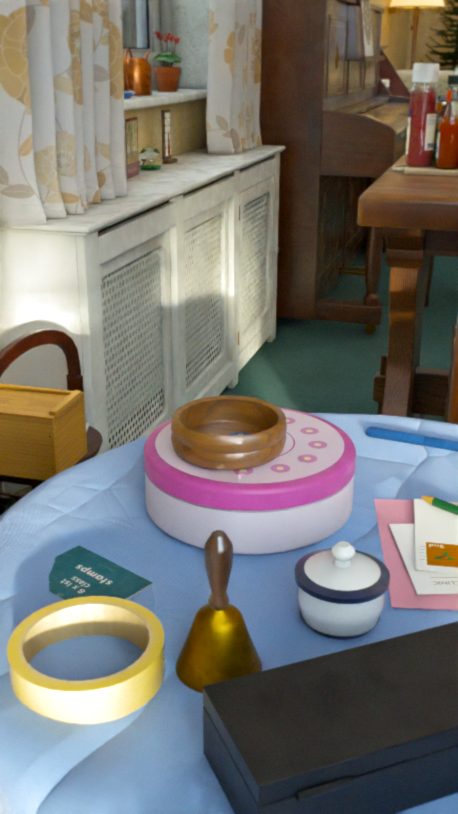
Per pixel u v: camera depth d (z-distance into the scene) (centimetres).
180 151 289.2
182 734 50.0
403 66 871.1
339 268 409.1
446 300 391.2
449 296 397.7
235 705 45.6
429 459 83.9
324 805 42.6
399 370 211.1
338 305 341.0
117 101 195.0
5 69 159.6
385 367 223.3
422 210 170.7
